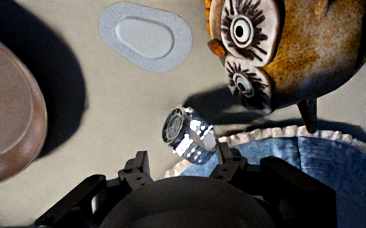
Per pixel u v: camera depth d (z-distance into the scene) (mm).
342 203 383
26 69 317
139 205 131
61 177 423
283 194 205
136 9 327
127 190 210
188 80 371
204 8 333
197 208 121
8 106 360
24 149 377
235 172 201
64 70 352
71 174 422
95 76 358
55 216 187
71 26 330
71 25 329
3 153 387
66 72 353
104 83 363
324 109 409
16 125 372
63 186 430
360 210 390
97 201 227
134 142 407
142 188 145
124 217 129
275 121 412
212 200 128
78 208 192
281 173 206
